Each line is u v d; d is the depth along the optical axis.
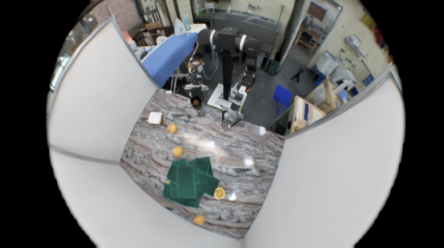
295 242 0.140
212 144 0.683
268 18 1.286
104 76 0.320
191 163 0.594
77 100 0.163
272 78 1.922
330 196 0.158
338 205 0.109
